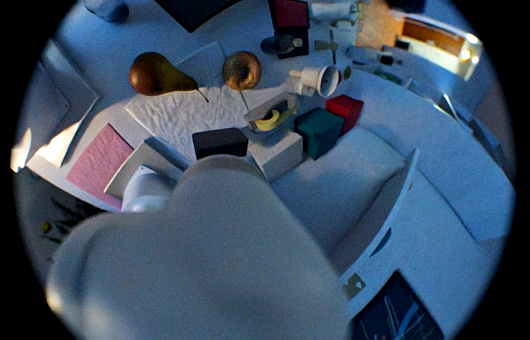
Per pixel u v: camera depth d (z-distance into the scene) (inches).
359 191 15.25
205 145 8.35
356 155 18.71
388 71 20.83
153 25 2.41
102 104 3.19
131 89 4.20
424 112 8.25
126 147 6.08
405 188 7.57
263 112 10.37
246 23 5.13
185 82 5.61
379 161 16.89
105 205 6.44
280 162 14.54
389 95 12.45
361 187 15.48
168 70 4.15
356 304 7.20
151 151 7.47
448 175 7.06
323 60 10.69
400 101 11.23
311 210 15.63
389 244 9.90
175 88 5.36
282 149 13.14
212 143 8.71
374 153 18.01
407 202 11.68
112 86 3.12
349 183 16.35
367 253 6.14
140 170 7.45
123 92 3.91
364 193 14.86
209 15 3.27
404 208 11.46
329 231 13.51
